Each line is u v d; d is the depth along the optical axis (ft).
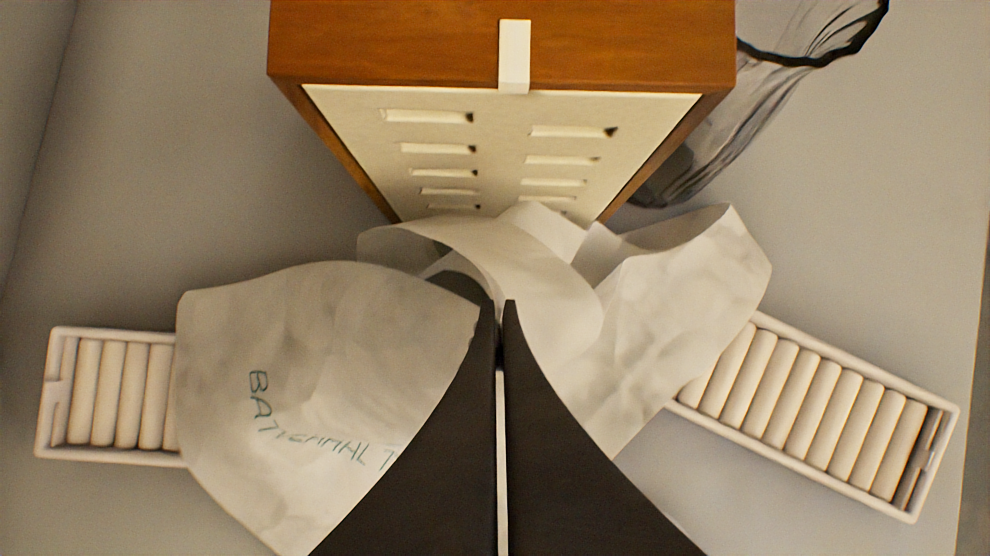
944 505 1.337
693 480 1.335
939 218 1.396
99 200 1.375
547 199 1.041
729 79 0.565
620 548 0.363
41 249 1.363
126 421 1.255
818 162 1.404
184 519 1.314
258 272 1.365
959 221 1.396
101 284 1.358
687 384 1.282
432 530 0.376
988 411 4.293
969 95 1.424
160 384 1.265
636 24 0.569
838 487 1.231
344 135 0.724
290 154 1.390
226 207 1.377
